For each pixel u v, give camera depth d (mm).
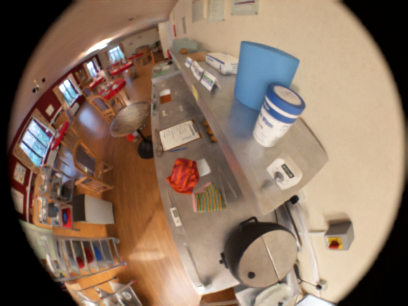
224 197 658
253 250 290
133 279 707
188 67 549
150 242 1132
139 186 1555
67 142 2143
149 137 2018
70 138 2231
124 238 1101
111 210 1254
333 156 243
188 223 579
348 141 171
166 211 612
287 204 557
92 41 998
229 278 382
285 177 186
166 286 756
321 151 257
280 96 163
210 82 385
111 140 2043
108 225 1160
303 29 138
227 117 320
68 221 803
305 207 408
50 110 1317
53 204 572
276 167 200
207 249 497
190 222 583
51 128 1479
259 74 240
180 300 616
